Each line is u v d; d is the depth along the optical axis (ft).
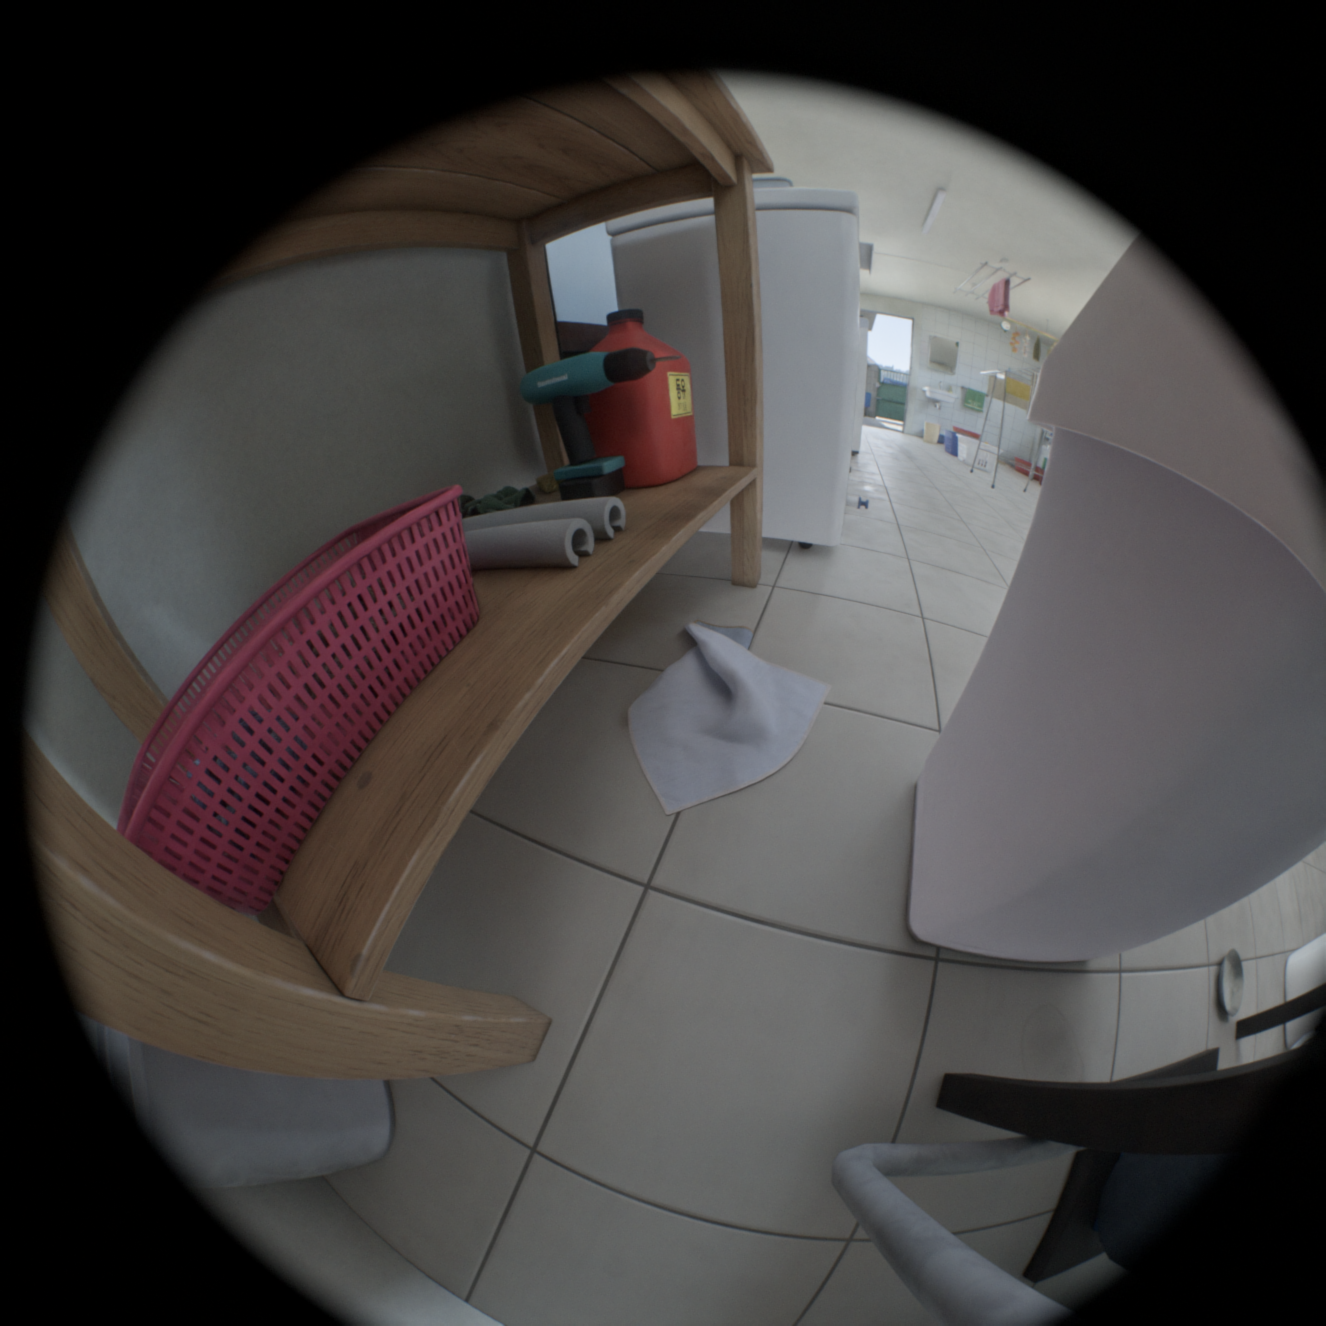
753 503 1.833
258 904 0.325
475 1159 0.565
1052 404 0.298
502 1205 0.464
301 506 0.769
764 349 1.430
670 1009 0.933
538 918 1.115
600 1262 0.359
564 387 0.938
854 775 1.388
